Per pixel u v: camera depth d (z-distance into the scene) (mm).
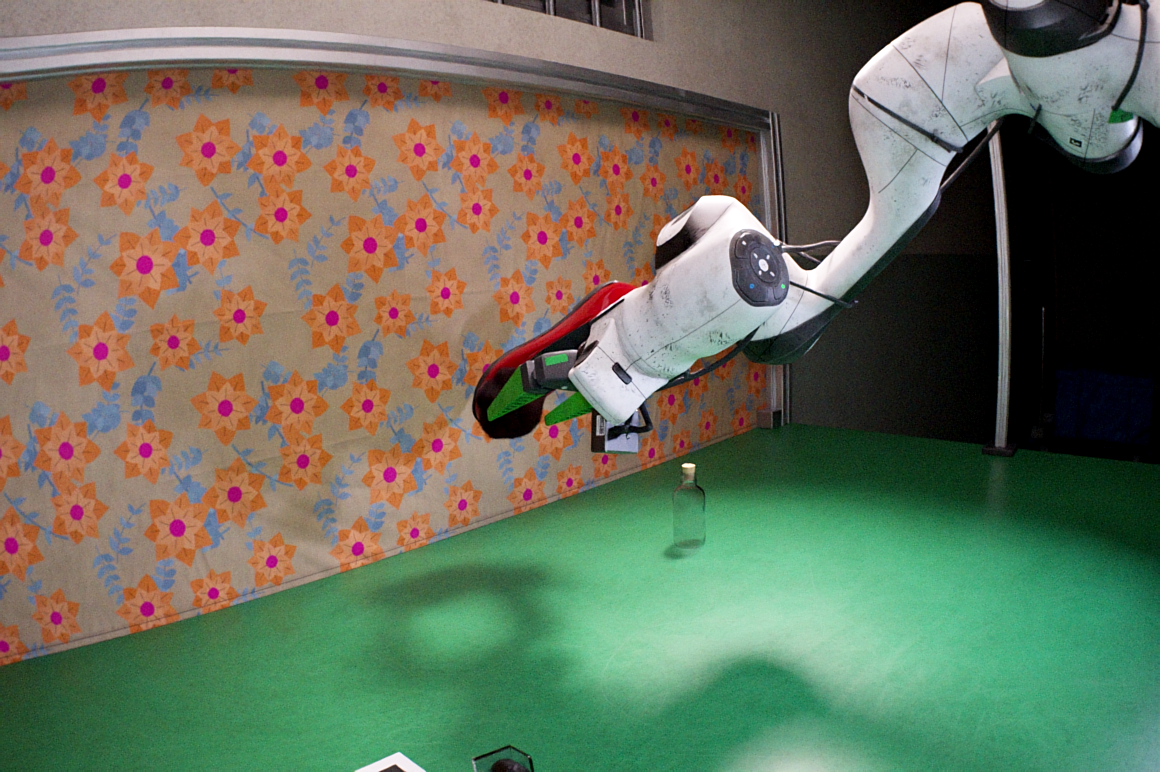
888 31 2085
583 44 1146
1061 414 3120
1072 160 515
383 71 851
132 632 694
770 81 1553
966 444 1261
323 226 836
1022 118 3797
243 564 793
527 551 935
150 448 710
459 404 995
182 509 739
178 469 734
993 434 3225
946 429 2603
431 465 970
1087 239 4583
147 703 559
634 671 634
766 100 1542
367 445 902
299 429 836
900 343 2170
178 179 705
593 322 716
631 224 1205
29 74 535
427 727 558
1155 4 362
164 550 724
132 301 684
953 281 2567
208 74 710
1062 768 385
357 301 877
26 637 597
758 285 599
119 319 676
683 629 705
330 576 872
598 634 708
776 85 1572
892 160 585
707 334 628
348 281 866
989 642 590
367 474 904
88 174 630
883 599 717
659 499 1109
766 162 1454
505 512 1065
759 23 1516
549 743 533
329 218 840
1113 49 385
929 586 730
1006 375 1156
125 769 452
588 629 720
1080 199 4560
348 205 856
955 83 525
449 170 952
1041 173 4248
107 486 675
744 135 1424
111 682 584
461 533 1011
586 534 984
